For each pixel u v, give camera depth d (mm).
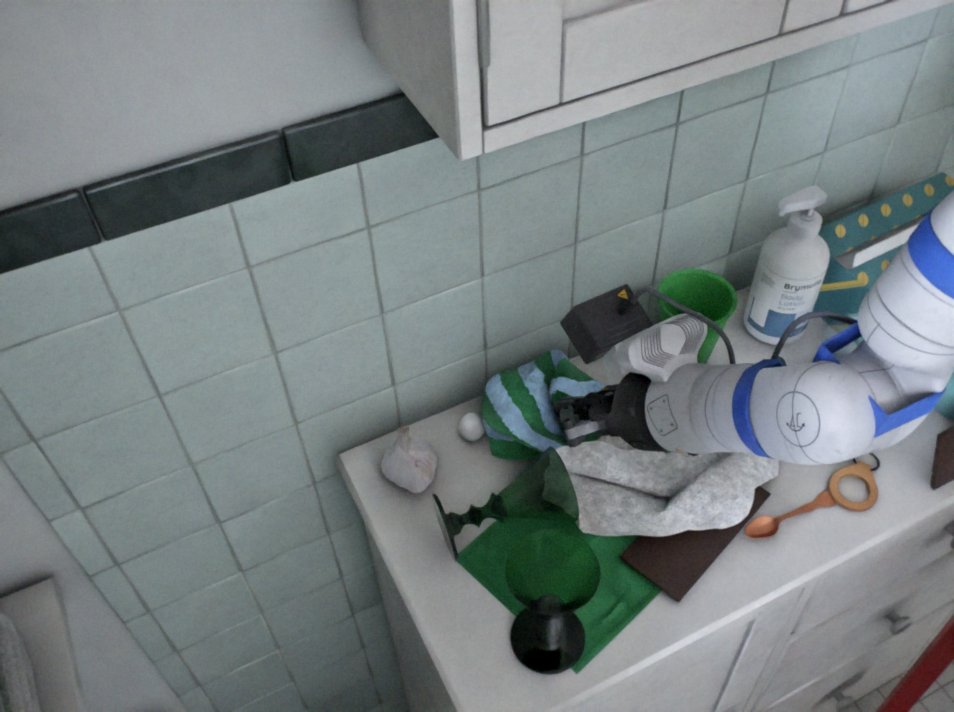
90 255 702
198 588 1063
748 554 885
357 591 1238
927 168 1182
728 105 923
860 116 1039
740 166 999
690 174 969
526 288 970
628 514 871
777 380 629
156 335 783
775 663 1108
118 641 1071
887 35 964
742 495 886
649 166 930
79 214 670
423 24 560
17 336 720
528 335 1028
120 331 763
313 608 1215
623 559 874
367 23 663
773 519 904
